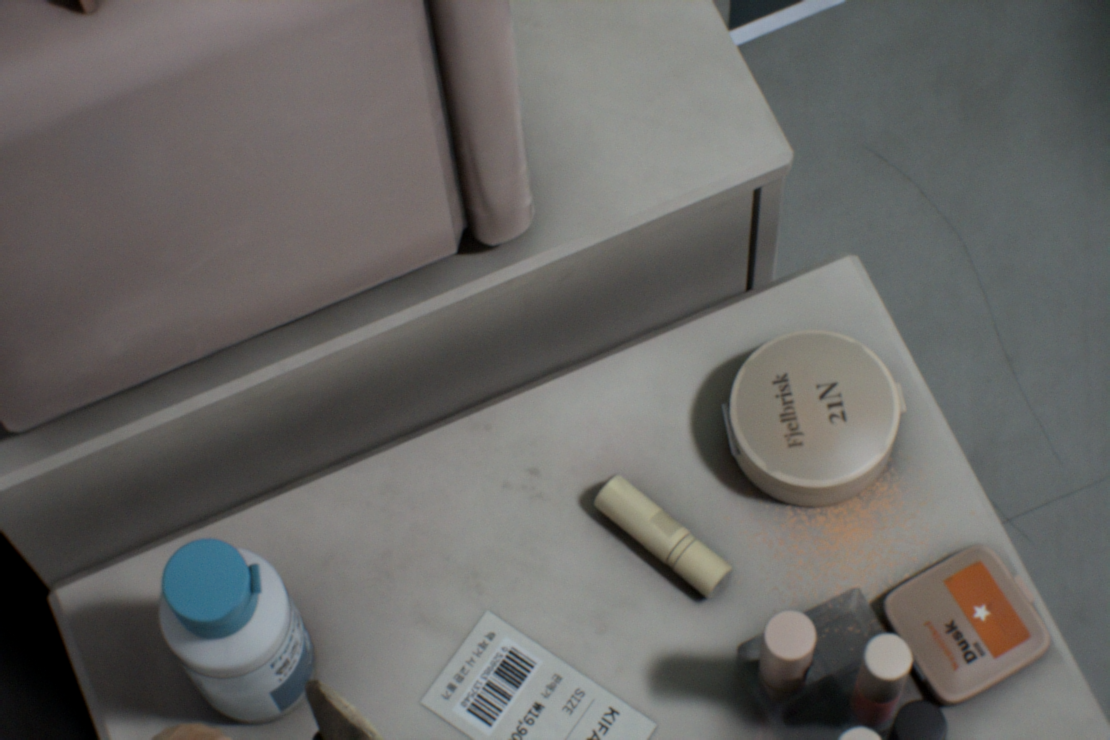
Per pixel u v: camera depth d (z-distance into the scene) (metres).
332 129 0.888
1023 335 1.885
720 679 1.038
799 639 0.963
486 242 1.034
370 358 1.074
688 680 1.039
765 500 1.067
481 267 1.050
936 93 1.967
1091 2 1.991
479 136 0.942
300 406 1.089
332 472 1.083
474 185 0.983
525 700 1.038
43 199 0.847
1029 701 1.028
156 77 0.810
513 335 1.119
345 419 1.124
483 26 0.867
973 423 1.861
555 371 1.180
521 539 1.066
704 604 1.051
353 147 0.906
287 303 1.000
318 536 1.071
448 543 1.067
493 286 1.051
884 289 1.906
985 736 1.023
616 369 1.094
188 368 1.039
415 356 1.093
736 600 1.051
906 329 1.892
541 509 1.071
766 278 1.187
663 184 1.060
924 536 1.057
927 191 1.935
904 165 1.945
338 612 1.058
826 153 1.952
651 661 1.043
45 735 1.255
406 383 1.116
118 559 1.075
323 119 0.879
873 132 1.957
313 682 0.877
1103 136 1.946
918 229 1.923
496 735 1.033
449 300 1.048
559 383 1.092
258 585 0.934
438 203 0.976
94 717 1.049
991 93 1.965
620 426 1.083
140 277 0.927
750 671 1.039
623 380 1.091
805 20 1.998
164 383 1.037
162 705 1.046
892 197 1.935
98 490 1.079
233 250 0.939
